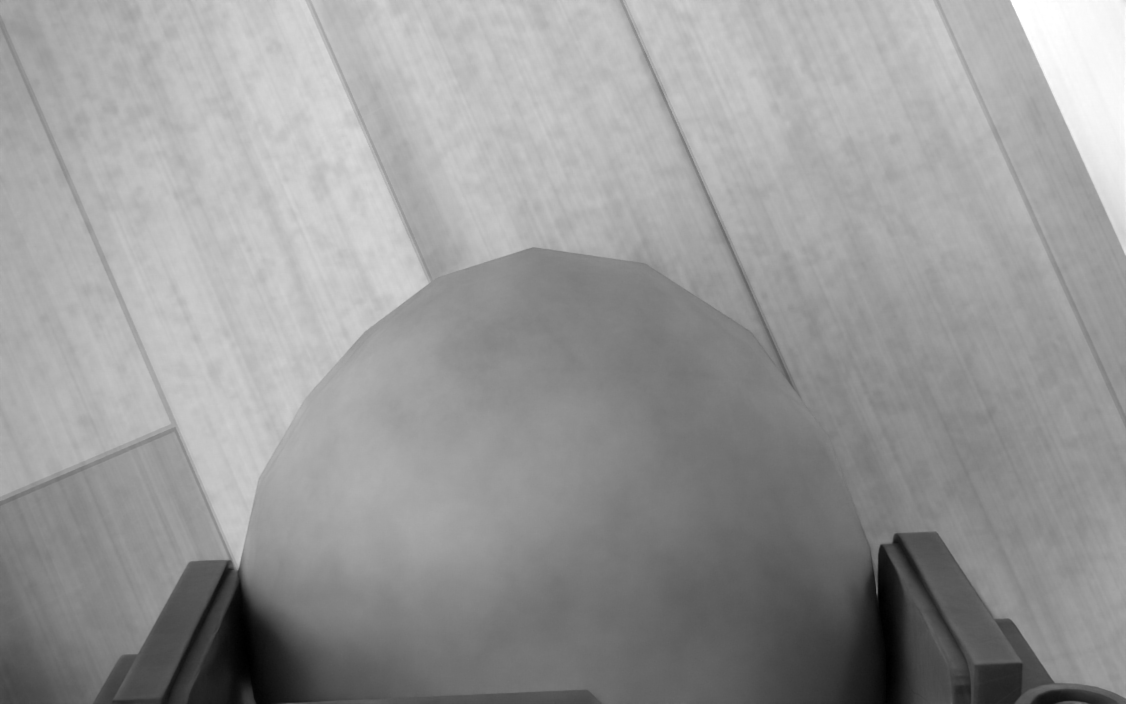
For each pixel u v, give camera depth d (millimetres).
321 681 183
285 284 227
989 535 226
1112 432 227
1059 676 225
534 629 176
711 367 188
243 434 226
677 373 185
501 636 177
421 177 227
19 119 227
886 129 228
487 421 180
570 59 228
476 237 227
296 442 191
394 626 179
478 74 228
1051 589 226
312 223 227
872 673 190
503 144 228
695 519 179
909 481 226
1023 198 228
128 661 190
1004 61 229
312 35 228
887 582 198
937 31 229
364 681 180
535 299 188
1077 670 226
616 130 228
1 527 225
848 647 185
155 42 228
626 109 228
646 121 228
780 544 182
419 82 228
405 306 197
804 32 229
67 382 226
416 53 228
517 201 227
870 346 227
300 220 227
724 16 229
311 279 227
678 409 183
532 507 177
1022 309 227
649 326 188
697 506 179
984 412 227
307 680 184
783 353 227
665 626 177
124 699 164
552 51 228
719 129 228
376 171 227
